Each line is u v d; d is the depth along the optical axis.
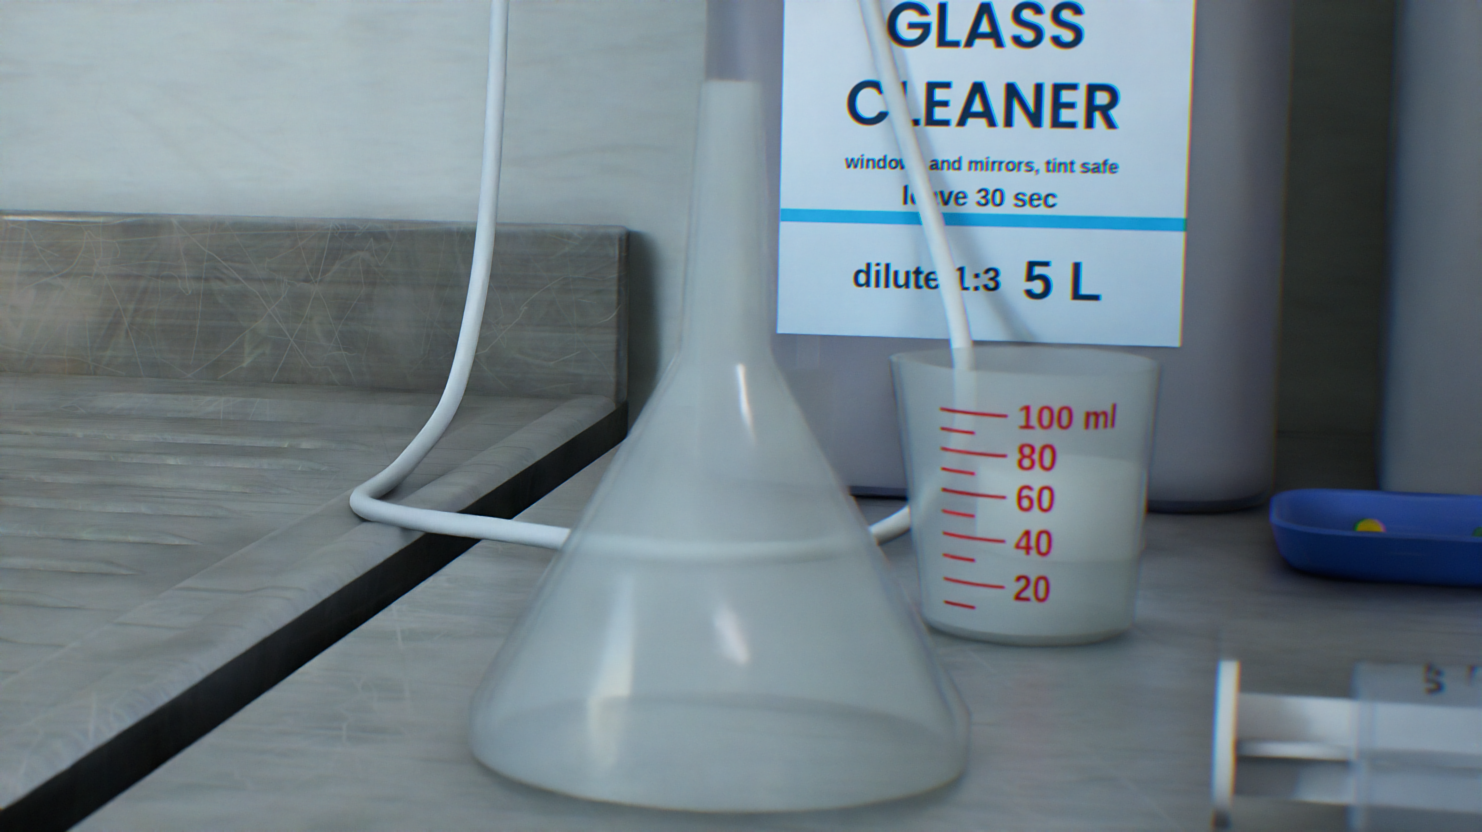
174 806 0.588
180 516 0.921
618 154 1.126
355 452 1.043
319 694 0.679
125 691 0.664
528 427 1.051
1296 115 1.059
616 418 1.116
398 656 0.717
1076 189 0.898
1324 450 1.026
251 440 1.058
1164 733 0.647
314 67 1.153
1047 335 0.906
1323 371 1.069
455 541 0.902
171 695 0.674
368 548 0.829
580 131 1.128
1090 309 0.902
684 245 1.124
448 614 0.763
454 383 0.981
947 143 0.906
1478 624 0.755
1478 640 0.737
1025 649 0.726
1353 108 1.054
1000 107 0.900
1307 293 1.067
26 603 0.793
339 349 1.149
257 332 1.157
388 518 0.861
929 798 0.595
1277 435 1.059
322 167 1.157
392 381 1.145
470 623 0.753
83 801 0.625
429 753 0.629
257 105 1.161
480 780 0.608
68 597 0.803
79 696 0.663
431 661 0.712
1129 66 0.889
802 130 0.917
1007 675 0.699
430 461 0.983
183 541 0.878
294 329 1.153
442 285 1.135
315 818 0.580
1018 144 0.901
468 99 1.138
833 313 0.922
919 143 0.908
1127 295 0.898
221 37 1.161
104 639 0.722
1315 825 0.577
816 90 0.914
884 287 0.917
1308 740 0.561
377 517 0.865
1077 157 0.896
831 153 0.916
